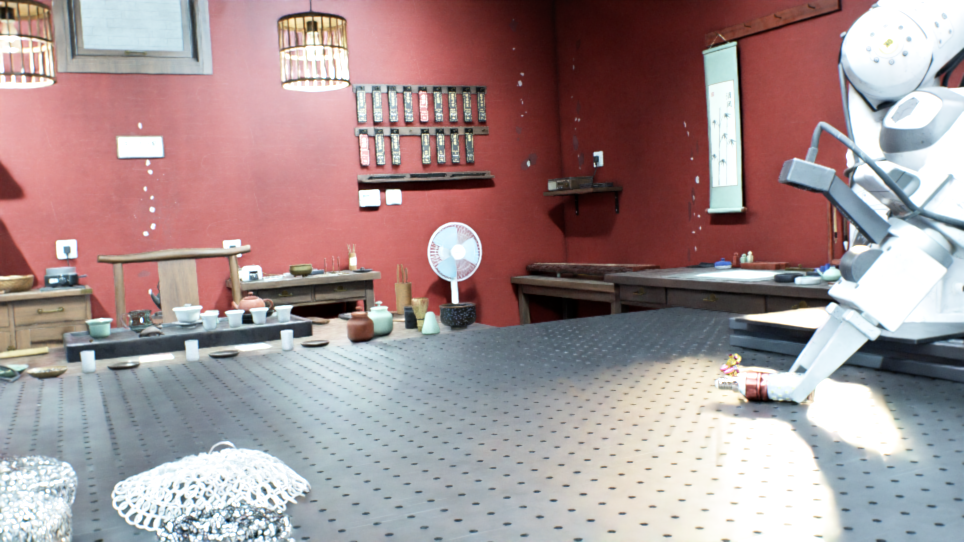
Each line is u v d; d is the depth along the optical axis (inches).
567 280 195.24
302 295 178.45
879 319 34.06
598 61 204.19
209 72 183.83
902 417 32.84
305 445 33.63
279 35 116.12
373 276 183.62
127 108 177.42
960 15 41.95
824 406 35.23
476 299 212.34
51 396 47.09
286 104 191.23
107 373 53.87
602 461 29.31
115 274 125.53
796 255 155.55
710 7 170.05
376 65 199.81
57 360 107.10
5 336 155.66
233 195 186.91
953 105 35.34
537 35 217.54
